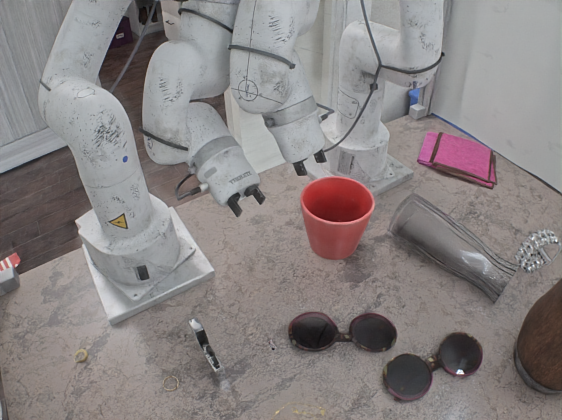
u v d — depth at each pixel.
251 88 0.464
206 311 0.548
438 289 0.570
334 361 0.490
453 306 0.546
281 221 0.682
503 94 0.770
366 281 0.585
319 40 1.504
